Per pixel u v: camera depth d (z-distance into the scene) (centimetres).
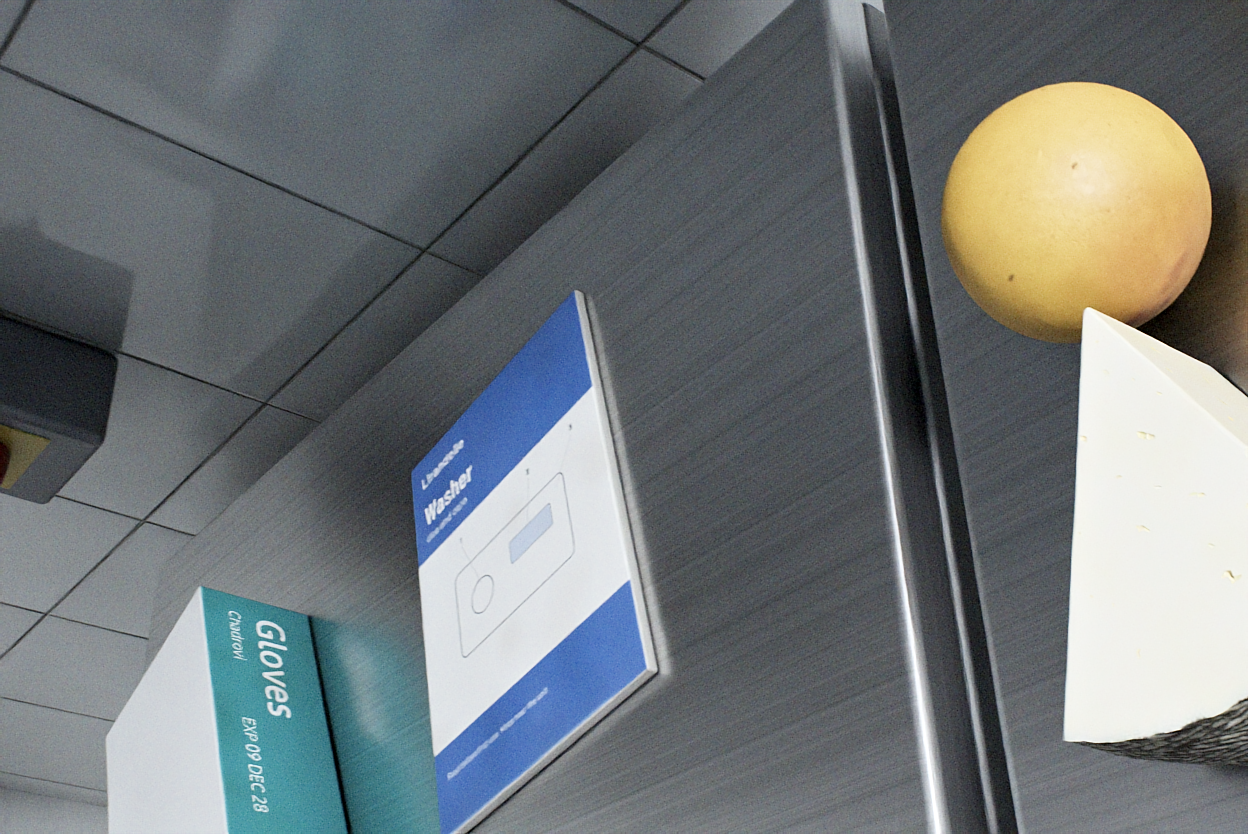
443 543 74.8
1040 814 42.8
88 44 74.9
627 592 61.1
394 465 83.4
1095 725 35.5
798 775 50.9
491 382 76.0
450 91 78.2
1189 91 46.6
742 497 58.0
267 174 83.1
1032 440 47.3
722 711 55.1
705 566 58.5
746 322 61.3
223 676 78.1
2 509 113.5
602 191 74.3
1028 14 53.6
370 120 79.8
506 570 69.2
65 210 85.3
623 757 58.9
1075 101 41.3
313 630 85.2
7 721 148.8
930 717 47.6
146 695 84.0
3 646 134.0
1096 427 38.1
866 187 59.3
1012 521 46.9
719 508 58.9
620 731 59.6
